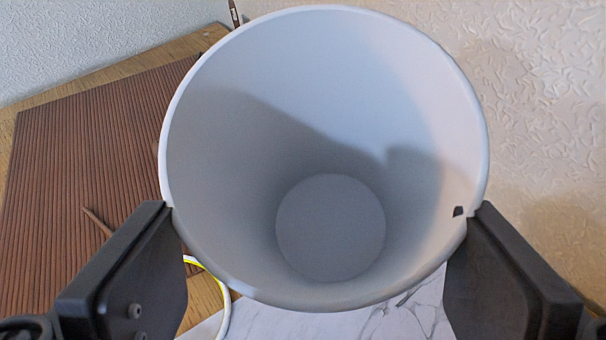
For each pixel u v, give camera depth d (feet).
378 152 0.554
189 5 3.122
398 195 0.560
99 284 0.225
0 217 1.914
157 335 0.291
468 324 0.296
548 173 1.252
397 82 0.416
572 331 0.211
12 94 2.815
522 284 0.225
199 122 0.391
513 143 1.313
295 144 0.574
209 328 1.403
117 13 2.889
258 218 0.573
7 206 1.961
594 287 1.309
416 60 0.373
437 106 0.383
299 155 0.605
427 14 1.365
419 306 1.357
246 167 0.513
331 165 0.654
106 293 0.223
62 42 2.806
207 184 0.413
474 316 0.285
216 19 3.294
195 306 1.474
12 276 1.663
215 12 3.244
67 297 0.213
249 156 0.510
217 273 0.304
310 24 0.386
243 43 0.381
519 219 1.452
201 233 0.343
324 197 0.668
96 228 1.784
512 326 0.230
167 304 0.311
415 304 1.364
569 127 1.121
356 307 0.289
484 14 1.180
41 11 2.648
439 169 0.406
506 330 0.238
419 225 0.441
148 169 2.009
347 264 0.631
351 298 0.290
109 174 2.023
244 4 2.663
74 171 2.075
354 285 0.423
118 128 2.285
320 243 0.645
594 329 0.199
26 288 1.613
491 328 0.258
